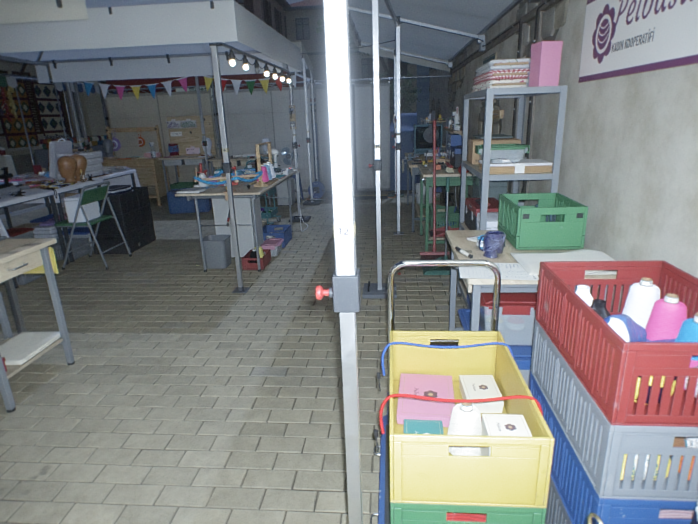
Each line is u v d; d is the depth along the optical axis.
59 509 1.723
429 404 1.580
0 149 8.214
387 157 7.833
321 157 7.957
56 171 5.373
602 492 1.141
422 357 1.757
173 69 5.615
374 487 1.773
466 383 1.667
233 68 5.561
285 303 3.556
